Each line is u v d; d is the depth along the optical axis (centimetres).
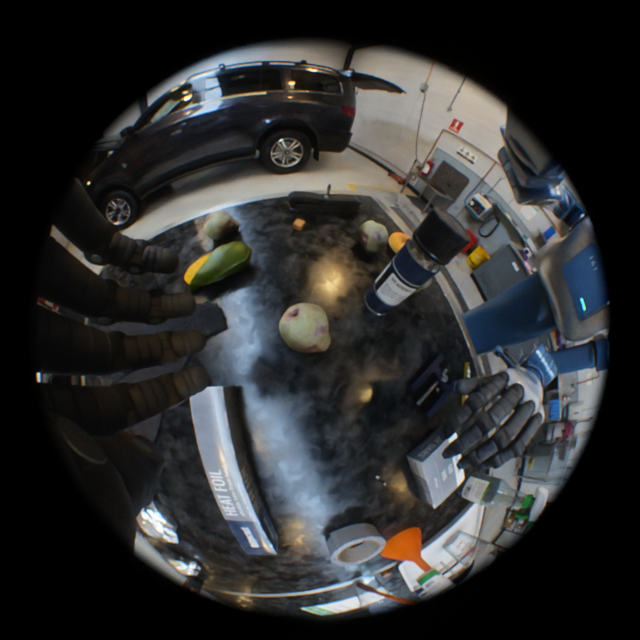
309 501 18.6
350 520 17.5
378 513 18.3
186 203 145.9
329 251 35.2
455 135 88.0
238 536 10.0
